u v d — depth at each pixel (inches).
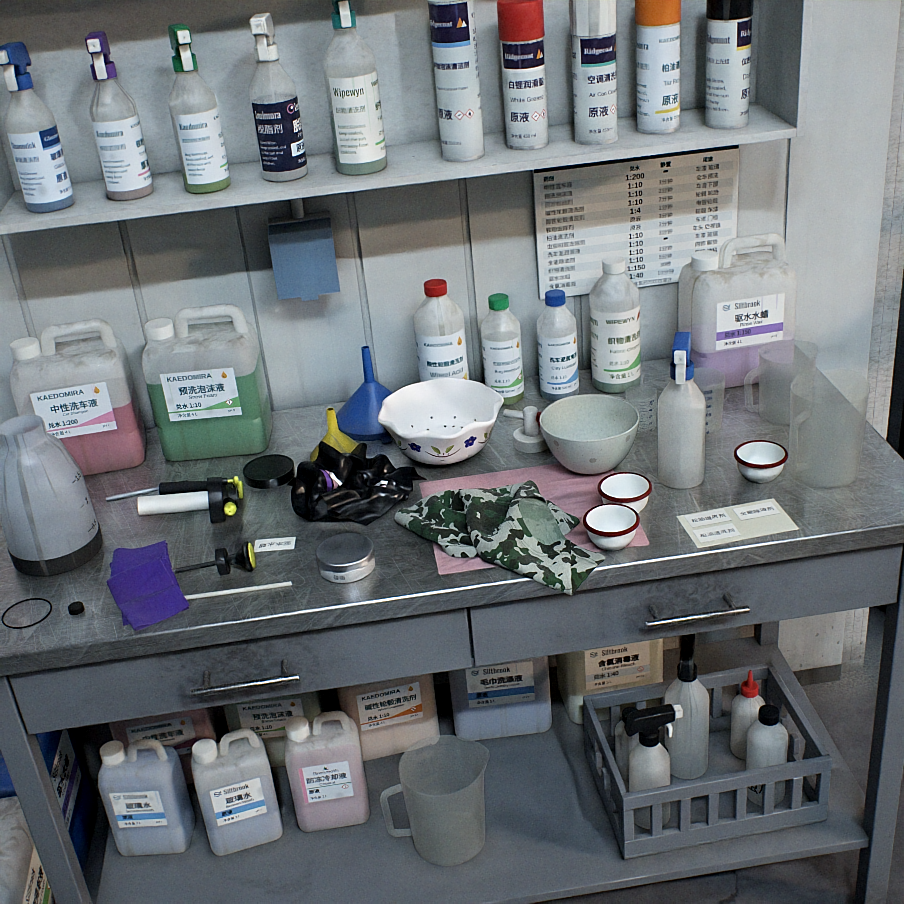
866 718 101.22
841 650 104.04
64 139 74.21
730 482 71.81
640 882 79.40
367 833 84.46
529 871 80.35
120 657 64.08
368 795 87.63
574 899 87.64
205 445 79.20
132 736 86.93
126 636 63.61
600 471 72.79
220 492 71.31
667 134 73.65
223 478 72.26
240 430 78.77
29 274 79.22
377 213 80.30
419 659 67.92
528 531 67.24
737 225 84.04
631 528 65.48
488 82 75.90
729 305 79.13
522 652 68.64
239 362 76.43
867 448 73.88
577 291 84.50
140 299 81.17
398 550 68.49
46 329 76.22
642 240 83.32
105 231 78.51
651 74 72.25
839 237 85.48
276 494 75.12
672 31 71.11
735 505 69.50
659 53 71.54
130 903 80.86
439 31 68.87
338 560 65.93
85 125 73.98
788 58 72.21
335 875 81.45
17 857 78.92
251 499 74.84
